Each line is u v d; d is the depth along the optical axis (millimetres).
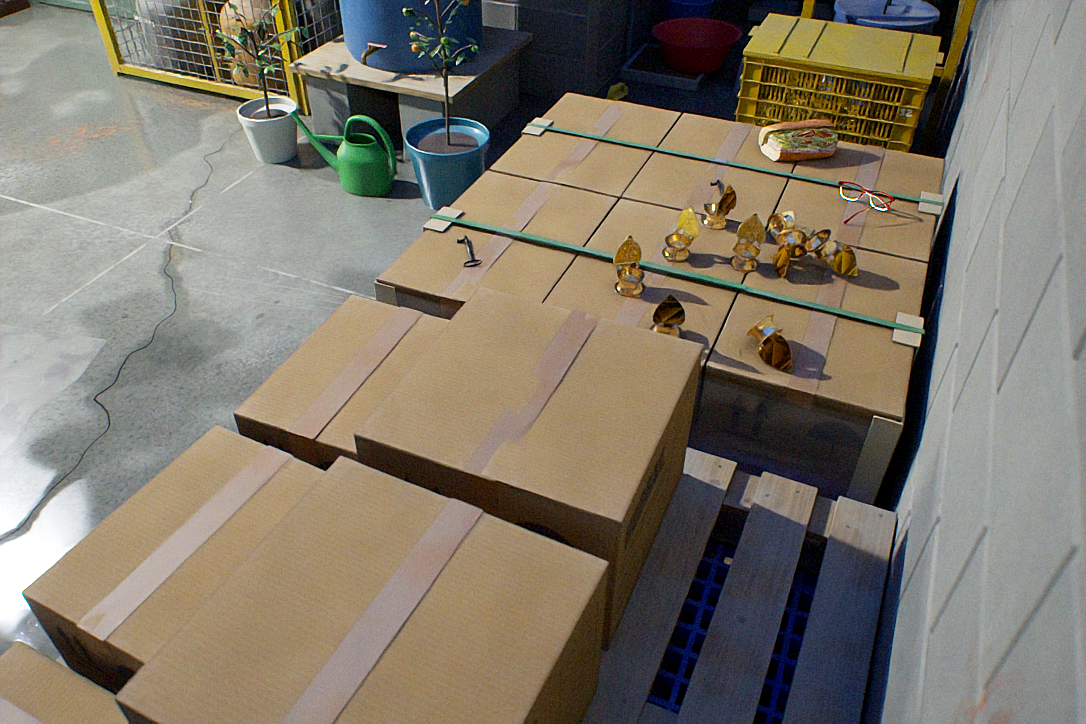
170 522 1221
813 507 1537
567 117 2421
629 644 1304
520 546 1071
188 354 2634
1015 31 1860
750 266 1843
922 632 1014
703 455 1607
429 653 957
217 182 3459
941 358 1541
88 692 1089
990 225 1407
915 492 1394
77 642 1139
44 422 2403
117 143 3714
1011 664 649
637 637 1314
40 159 3596
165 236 3147
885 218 2016
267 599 1009
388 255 3064
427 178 3199
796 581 1581
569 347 1369
